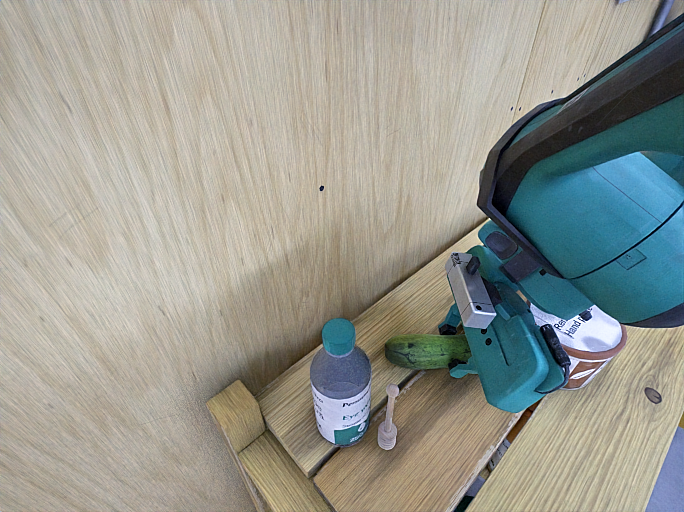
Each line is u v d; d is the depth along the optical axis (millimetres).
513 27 568
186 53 277
